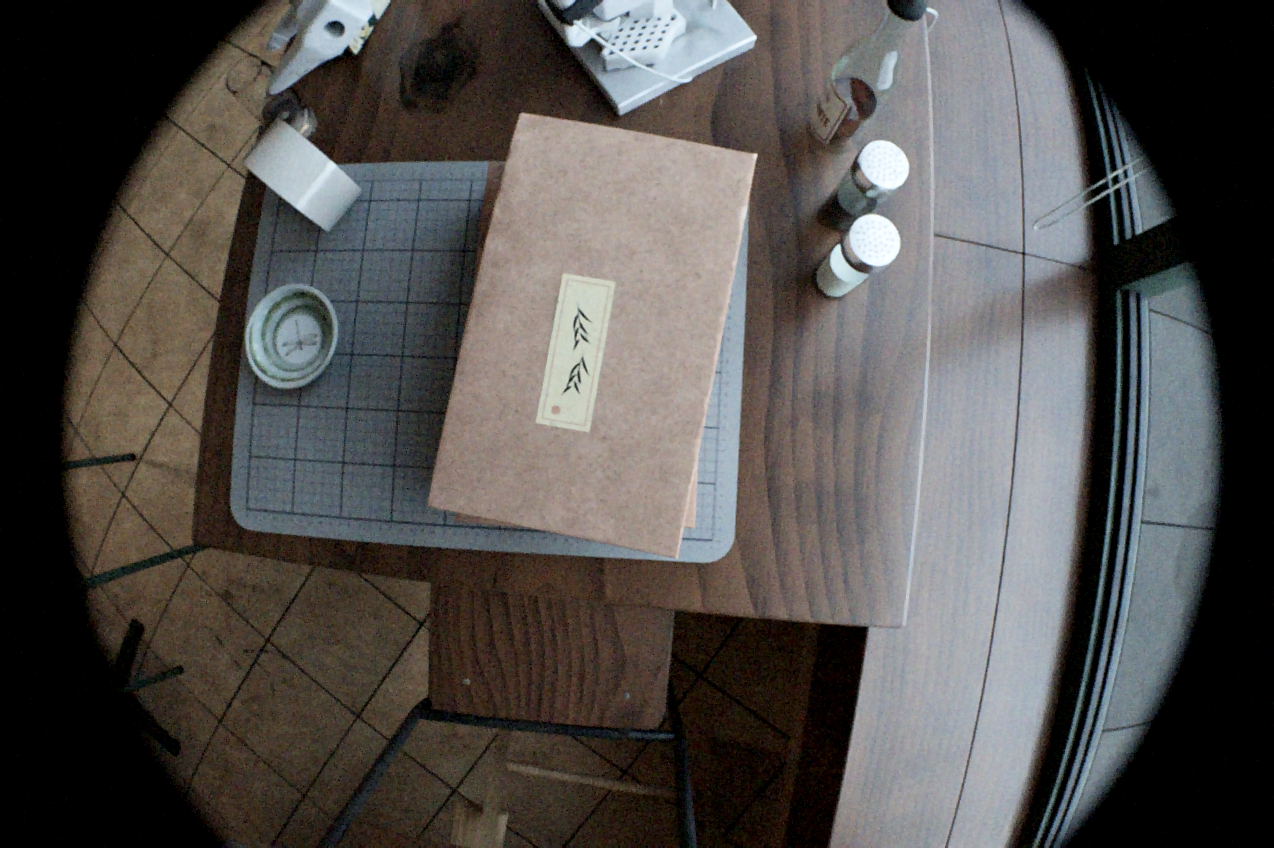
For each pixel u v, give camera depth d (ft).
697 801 3.163
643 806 3.835
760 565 1.473
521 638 2.406
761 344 1.495
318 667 3.866
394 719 3.854
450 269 1.491
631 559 1.473
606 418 1.163
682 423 1.159
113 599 3.875
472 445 1.157
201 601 3.881
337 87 1.523
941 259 1.895
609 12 1.322
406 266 1.491
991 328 1.886
